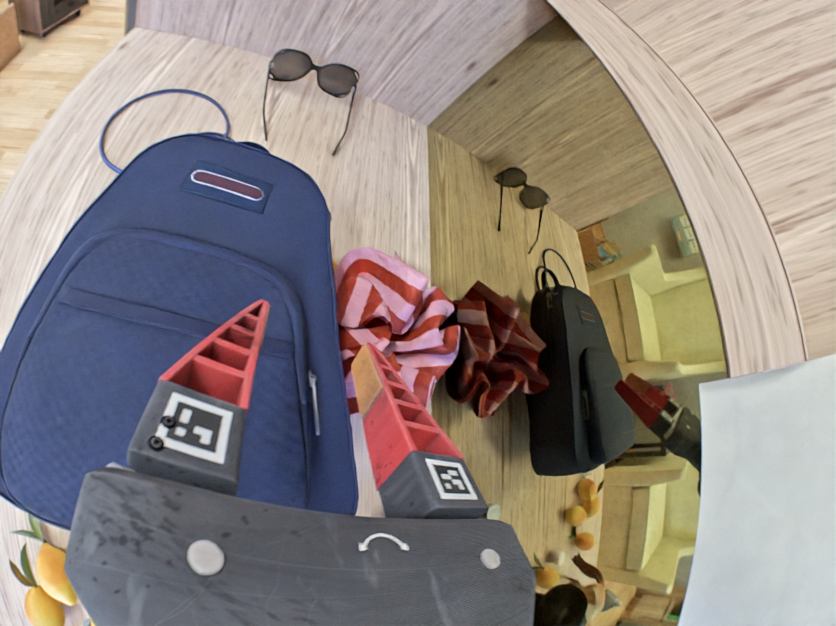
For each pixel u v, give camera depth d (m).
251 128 0.323
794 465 0.068
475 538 0.069
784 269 0.080
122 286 0.128
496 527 0.077
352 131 0.420
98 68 0.185
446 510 0.082
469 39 0.344
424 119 0.514
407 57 0.382
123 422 0.108
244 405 0.072
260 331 0.107
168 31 0.247
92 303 0.113
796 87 0.068
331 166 0.385
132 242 0.139
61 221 0.175
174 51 0.257
